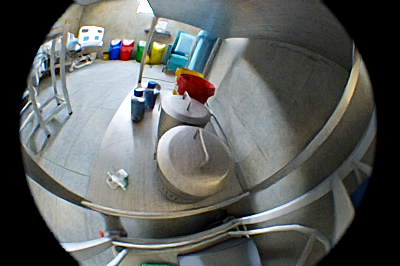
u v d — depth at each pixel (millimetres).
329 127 87
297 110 226
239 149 464
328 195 73
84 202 78
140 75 600
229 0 107
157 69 2056
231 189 304
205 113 324
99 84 838
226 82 608
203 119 298
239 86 498
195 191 140
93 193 128
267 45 302
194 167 166
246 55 439
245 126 446
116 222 218
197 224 359
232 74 554
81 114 468
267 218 171
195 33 2301
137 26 1628
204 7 181
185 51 1999
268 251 138
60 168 166
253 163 377
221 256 129
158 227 291
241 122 472
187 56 1900
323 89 127
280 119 288
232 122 533
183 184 141
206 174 164
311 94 172
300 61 182
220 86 669
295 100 231
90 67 1128
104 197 141
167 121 281
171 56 1693
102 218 191
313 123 172
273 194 257
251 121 416
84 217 129
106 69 1248
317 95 152
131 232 219
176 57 1736
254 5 89
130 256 82
